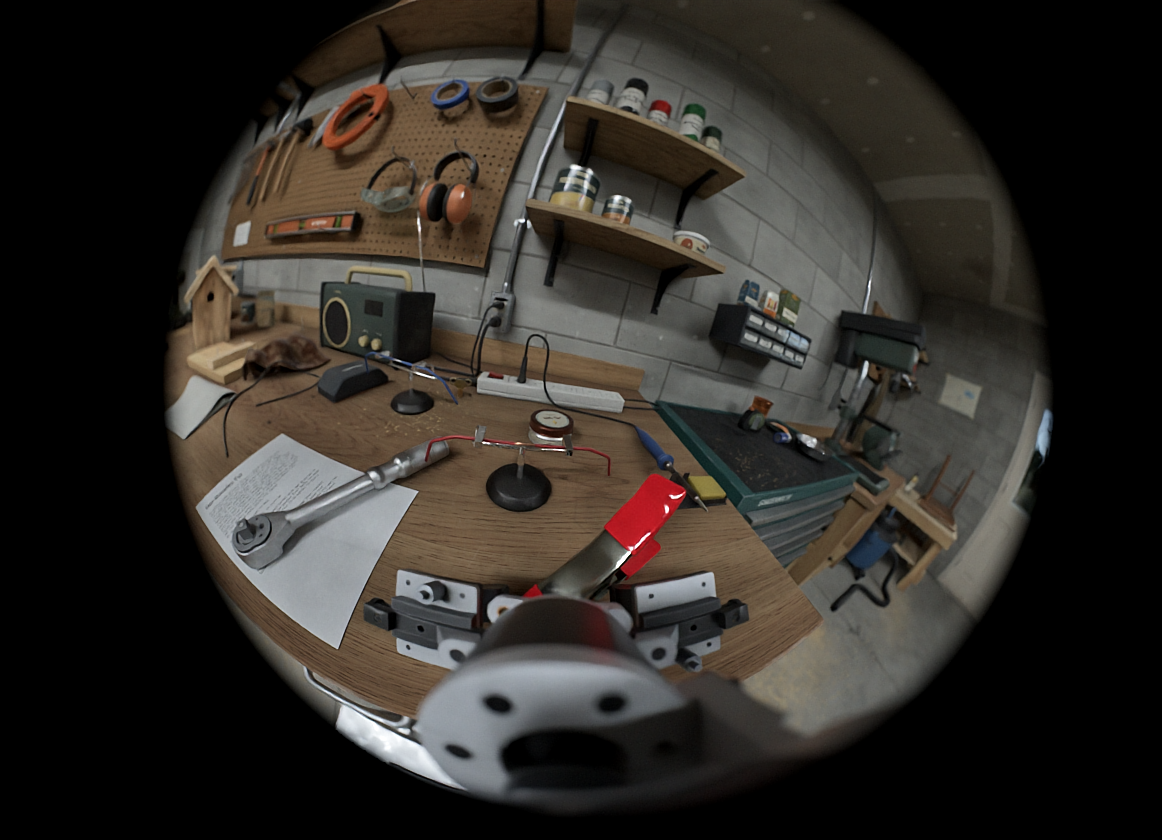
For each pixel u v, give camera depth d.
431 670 0.053
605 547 0.134
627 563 0.170
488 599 0.097
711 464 0.442
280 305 0.353
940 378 0.970
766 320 0.656
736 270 0.694
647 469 0.345
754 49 0.300
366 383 0.291
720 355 0.784
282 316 0.368
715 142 0.446
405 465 0.184
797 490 0.392
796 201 0.643
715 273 0.508
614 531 0.139
